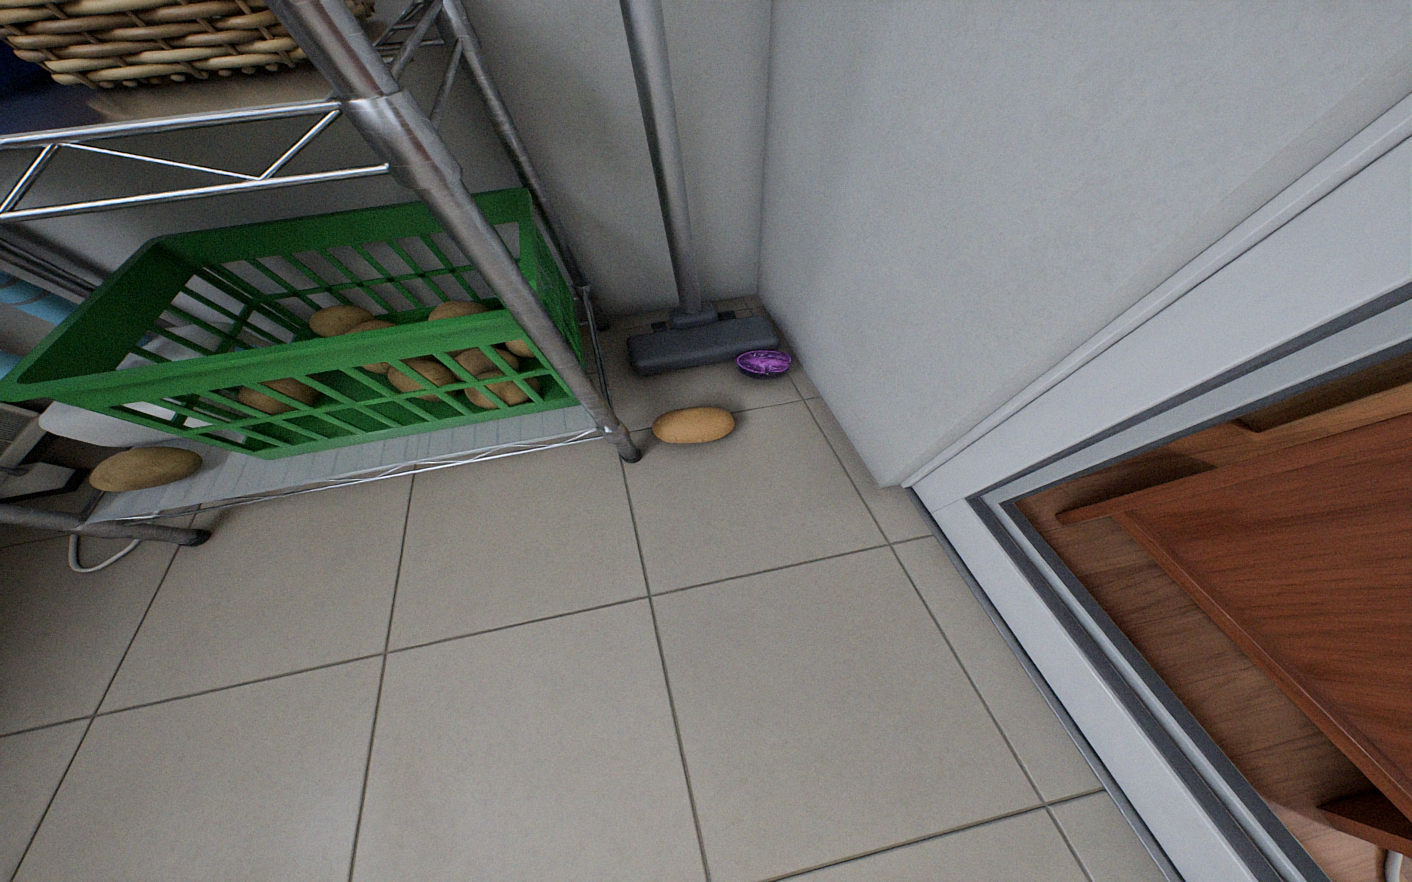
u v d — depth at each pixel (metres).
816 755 0.383
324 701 0.429
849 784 0.370
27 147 0.167
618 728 0.403
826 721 0.398
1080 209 0.207
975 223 0.269
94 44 0.173
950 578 0.472
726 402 0.648
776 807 0.363
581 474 0.581
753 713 0.405
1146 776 0.325
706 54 0.450
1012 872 0.333
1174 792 0.305
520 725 0.408
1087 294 0.217
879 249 0.379
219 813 0.379
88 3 0.163
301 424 0.500
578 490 0.565
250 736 0.414
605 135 0.502
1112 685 0.335
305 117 0.430
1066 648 0.364
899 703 0.404
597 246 0.642
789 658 0.431
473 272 0.640
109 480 0.421
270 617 0.483
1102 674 0.340
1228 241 0.179
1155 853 0.333
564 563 0.505
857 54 0.325
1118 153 0.185
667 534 0.521
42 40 0.169
